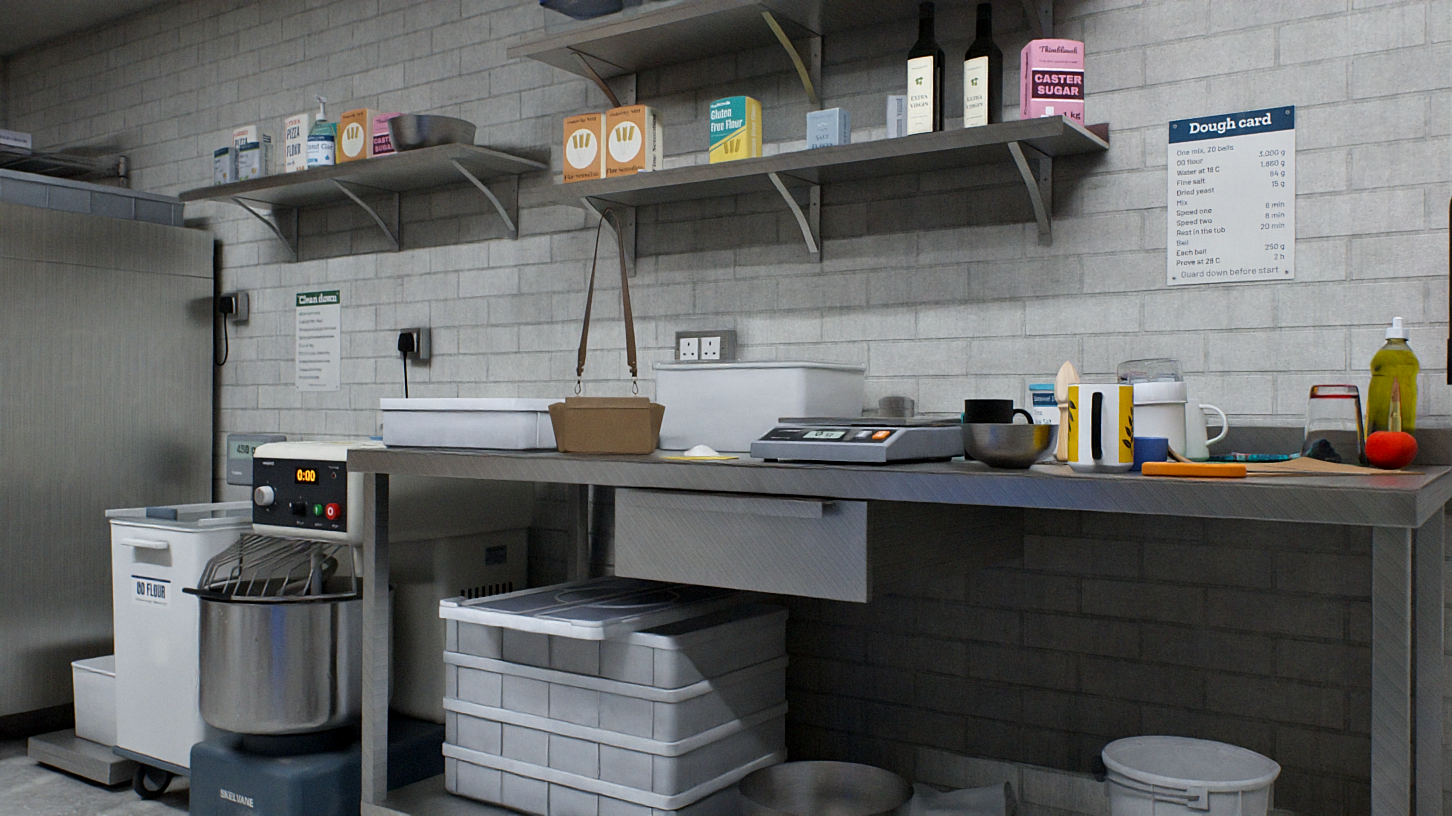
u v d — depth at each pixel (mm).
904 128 2282
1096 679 2195
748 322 2637
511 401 2136
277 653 2366
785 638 2382
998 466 1672
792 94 2575
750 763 2270
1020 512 2195
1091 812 2199
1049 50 2084
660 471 1886
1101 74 2196
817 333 2536
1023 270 2278
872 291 2462
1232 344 2064
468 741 2352
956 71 2359
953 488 1603
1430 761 1831
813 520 1733
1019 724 2278
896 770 2425
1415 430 1892
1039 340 2260
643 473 1906
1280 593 2018
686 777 2100
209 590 2567
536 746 2247
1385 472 1553
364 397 3379
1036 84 2081
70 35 4324
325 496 2505
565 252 2947
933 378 2383
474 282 3129
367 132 3151
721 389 2271
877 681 2451
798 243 2565
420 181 3145
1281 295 2020
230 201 3467
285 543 2877
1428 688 1833
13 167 4131
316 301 3502
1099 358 2195
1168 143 2124
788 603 2574
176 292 3637
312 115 3302
